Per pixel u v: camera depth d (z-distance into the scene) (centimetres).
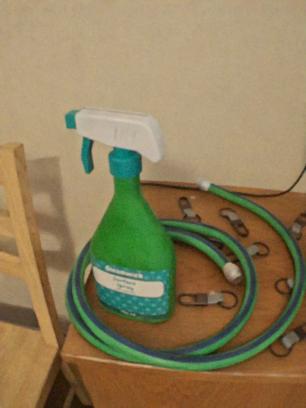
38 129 71.7
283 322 42.3
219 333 42.2
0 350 81.8
